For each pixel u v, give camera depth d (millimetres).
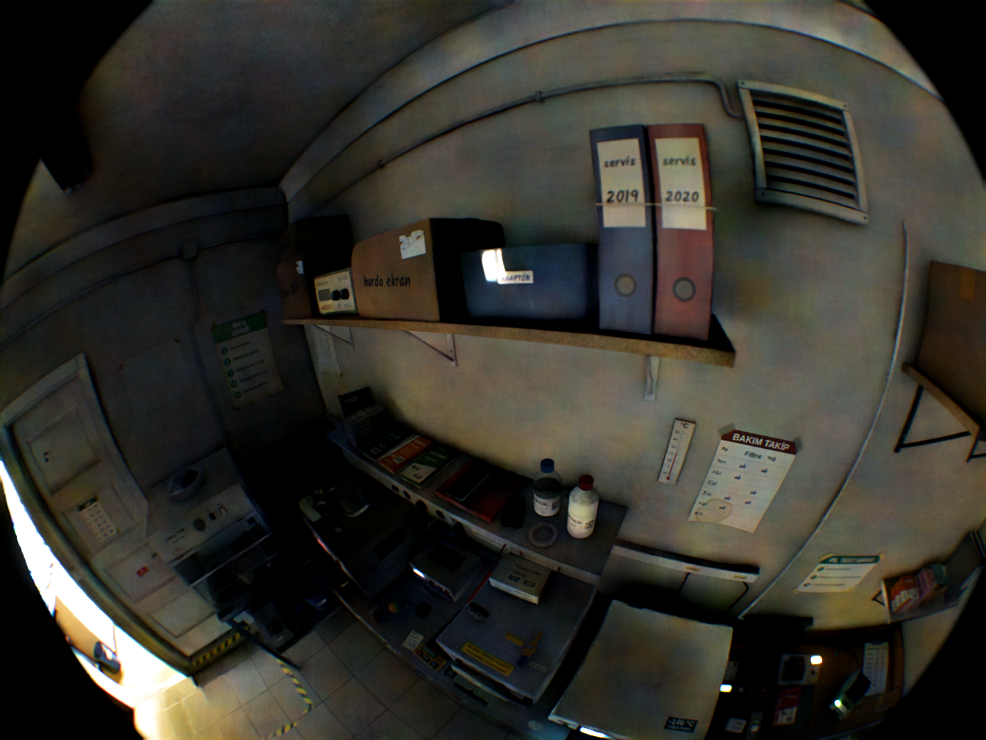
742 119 294
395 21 321
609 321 383
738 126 307
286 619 1131
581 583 788
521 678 502
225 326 1135
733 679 436
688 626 557
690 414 579
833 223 269
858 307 284
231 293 1133
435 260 484
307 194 1119
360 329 1174
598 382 681
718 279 458
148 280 666
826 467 397
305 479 1671
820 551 417
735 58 223
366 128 758
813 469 420
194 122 309
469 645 606
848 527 355
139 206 447
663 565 710
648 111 390
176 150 359
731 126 316
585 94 433
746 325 453
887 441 271
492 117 558
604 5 268
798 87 175
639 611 657
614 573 881
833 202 249
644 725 306
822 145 205
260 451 1377
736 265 427
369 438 1159
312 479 1465
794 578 478
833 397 365
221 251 1019
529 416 832
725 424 536
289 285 913
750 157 324
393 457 1008
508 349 790
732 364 283
